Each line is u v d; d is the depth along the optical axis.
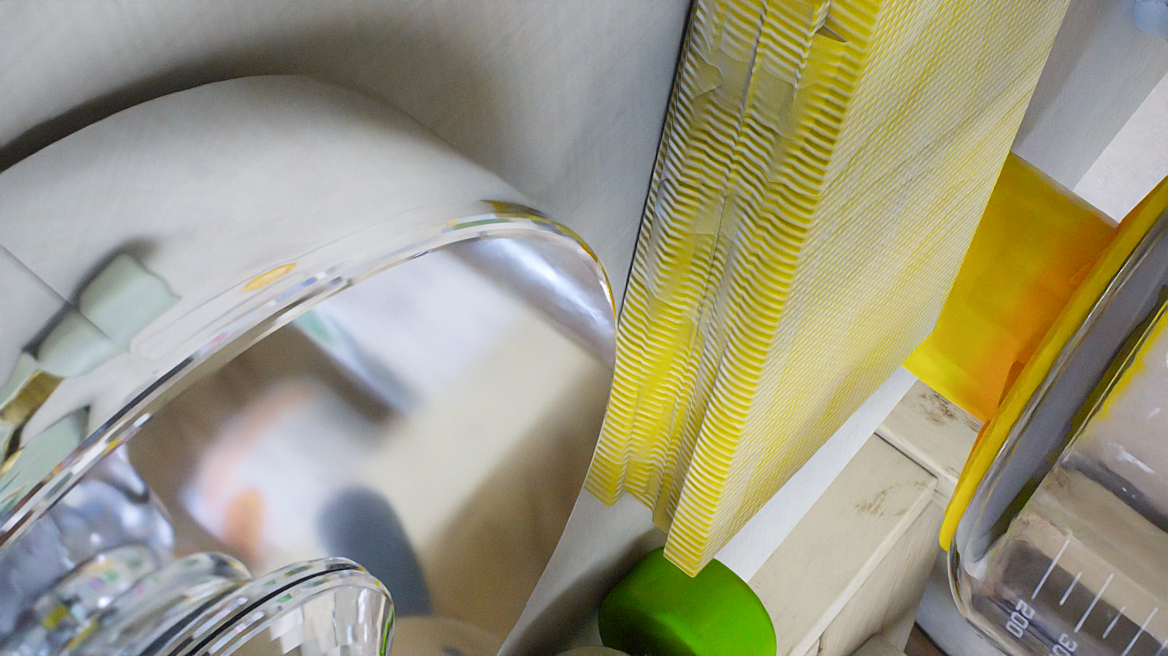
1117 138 0.679
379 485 0.165
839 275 0.253
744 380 0.253
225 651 0.154
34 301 0.129
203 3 0.148
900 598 1.018
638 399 0.276
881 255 0.265
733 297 0.245
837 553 0.860
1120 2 0.410
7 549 0.121
